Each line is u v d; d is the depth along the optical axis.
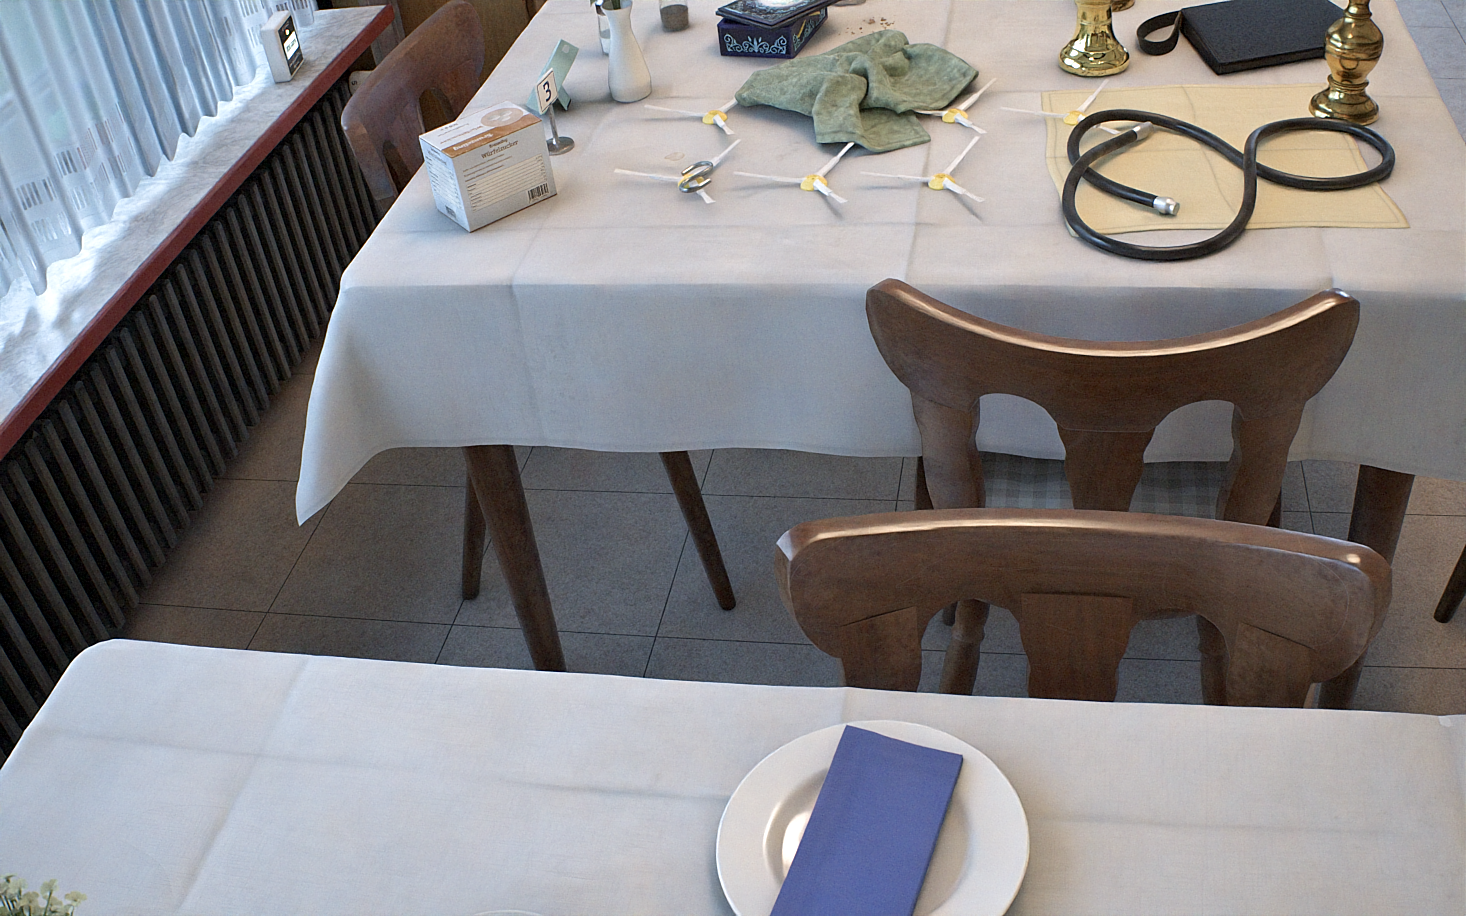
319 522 2.470
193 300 2.255
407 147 1.990
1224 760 0.954
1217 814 0.921
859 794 0.938
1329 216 1.481
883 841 0.907
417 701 1.081
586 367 1.600
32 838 1.006
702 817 0.968
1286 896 0.865
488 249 1.615
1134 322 1.447
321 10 2.786
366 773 1.030
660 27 2.085
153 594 2.367
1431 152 1.572
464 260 1.602
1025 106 1.753
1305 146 1.607
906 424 1.566
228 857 0.979
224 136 2.347
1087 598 1.109
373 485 2.536
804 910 0.873
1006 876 0.882
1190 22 1.841
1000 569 1.109
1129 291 1.428
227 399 2.370
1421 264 1.395
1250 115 1.679
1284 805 0.919
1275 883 0.874
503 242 1.624
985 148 1.676
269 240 2.483
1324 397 1.466
